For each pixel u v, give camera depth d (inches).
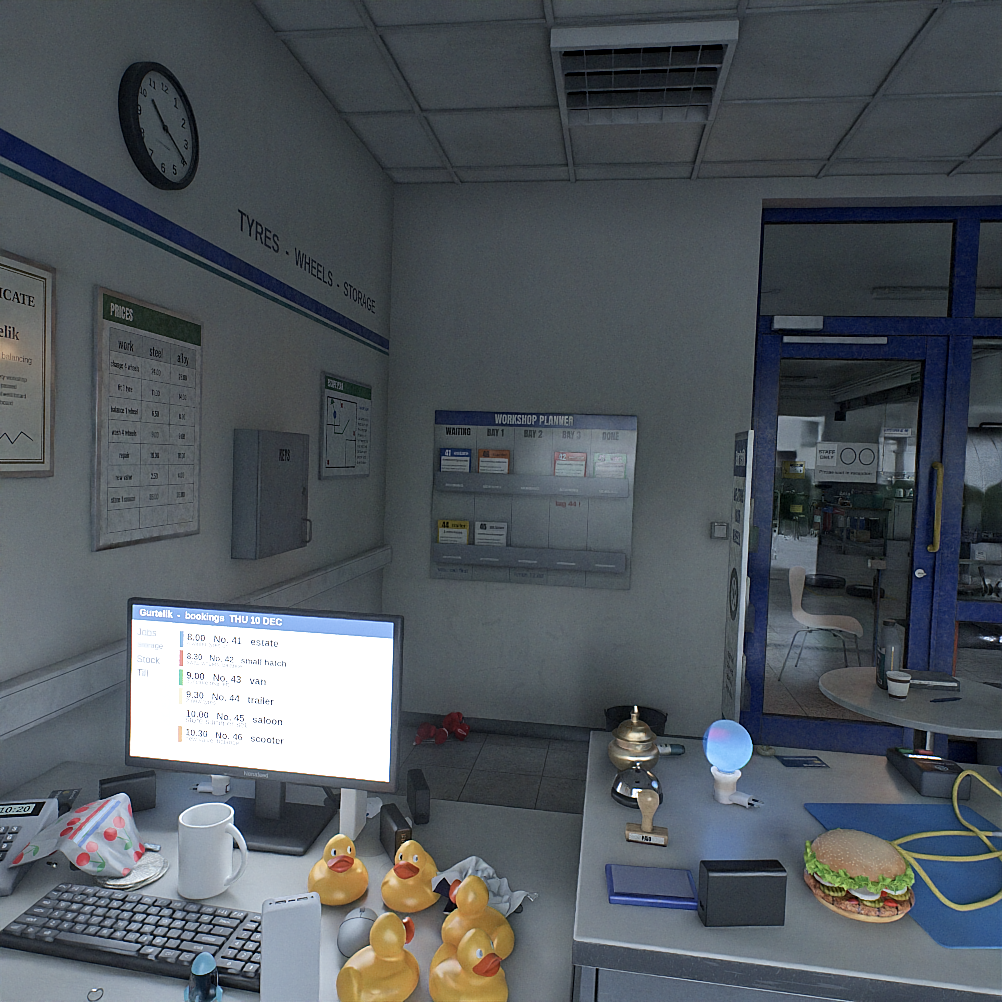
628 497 150.33
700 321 147.59
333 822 57.41
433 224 154.69
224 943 41.92
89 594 69.23
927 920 36.25
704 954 33.40
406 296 156.09
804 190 143.87
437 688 158.22
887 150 130.65
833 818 46.51
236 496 94.30
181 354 81.30
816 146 130.07
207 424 88.07
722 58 98.71
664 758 55.32
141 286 74.86
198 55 83.04
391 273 156.21
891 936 35.08
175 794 61.08
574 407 151.83
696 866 40.58
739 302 146.38
